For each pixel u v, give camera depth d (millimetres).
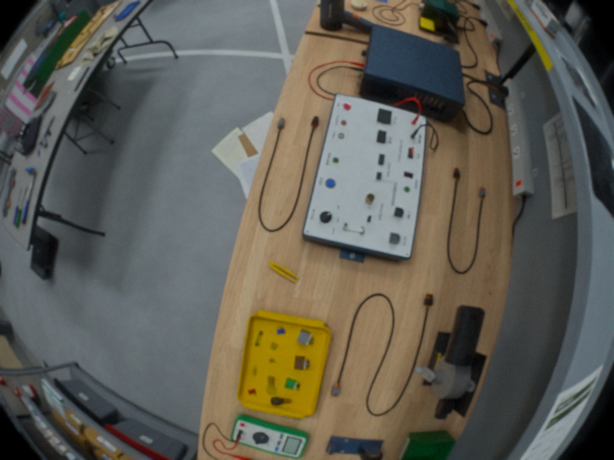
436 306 640
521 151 563
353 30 783
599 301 152
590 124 183
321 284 654
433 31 770
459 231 670
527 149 561
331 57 760
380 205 619
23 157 884
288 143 711
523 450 134
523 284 529
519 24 486
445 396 419
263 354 624
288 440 558
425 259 660
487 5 679
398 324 635
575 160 202
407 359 620
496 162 702
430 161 701
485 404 499
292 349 626
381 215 616
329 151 641
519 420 337
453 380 416
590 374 133
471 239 666
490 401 485
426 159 702
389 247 604
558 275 402
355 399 605
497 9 604
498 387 482
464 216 676
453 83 619
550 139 464
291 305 647
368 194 606
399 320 637
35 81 868
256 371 617
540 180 516
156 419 1281
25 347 1364
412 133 634
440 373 450
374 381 613
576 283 183
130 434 1034
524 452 128
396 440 579
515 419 353
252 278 657
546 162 490
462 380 414
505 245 662
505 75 678
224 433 588
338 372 618
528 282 511
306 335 604
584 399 122
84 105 1651
